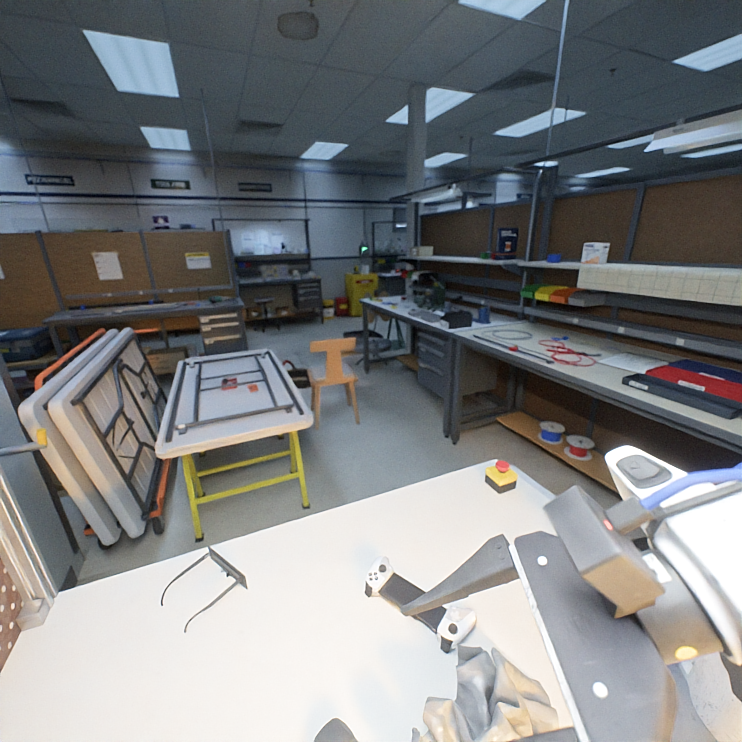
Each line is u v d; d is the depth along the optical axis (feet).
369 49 9.821
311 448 9.135
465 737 1.637
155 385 8.991
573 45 9.864
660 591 0.546
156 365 13.220
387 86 12.180
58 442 4.789
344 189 23.529
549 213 8.021
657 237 6.410
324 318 24.770
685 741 1.753
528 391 9.797
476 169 26.760
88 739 1.838
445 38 9.375
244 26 8.658
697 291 5.112
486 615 2.398
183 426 5.872
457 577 0.911
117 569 5.818
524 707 1.725
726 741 1.722
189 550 6.152
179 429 5.858
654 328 6.359
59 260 11.981
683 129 4.730
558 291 7.532
